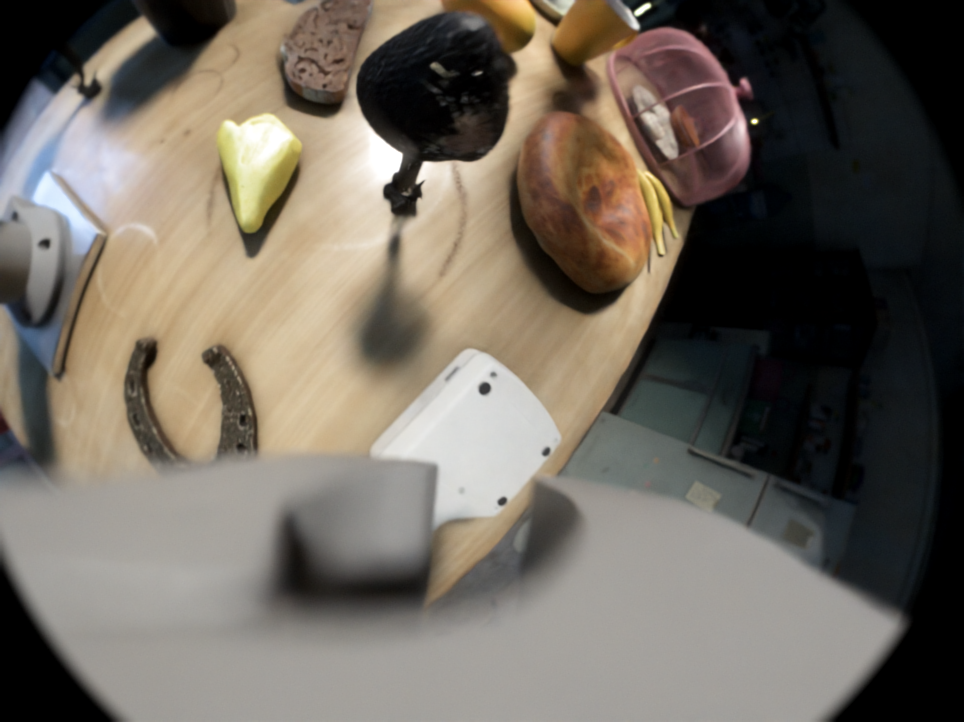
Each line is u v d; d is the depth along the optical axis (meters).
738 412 0.835
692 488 0.735
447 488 0.161
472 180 0.186
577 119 0.177
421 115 0.056
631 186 0.235
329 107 0.126
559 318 0.243
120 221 0.068
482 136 0.068
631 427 1.166
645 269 0.309
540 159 0.166
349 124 0.136
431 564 0.219
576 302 0.251
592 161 0.211
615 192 0.229
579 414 0.278
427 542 0.066
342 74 0.111
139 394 0.089
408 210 0.168
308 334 0.152
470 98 0.054
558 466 0.276
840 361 0.604
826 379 0.691
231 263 0.121
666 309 1.664
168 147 0.075
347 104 0.131
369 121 0.059
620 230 0.226
